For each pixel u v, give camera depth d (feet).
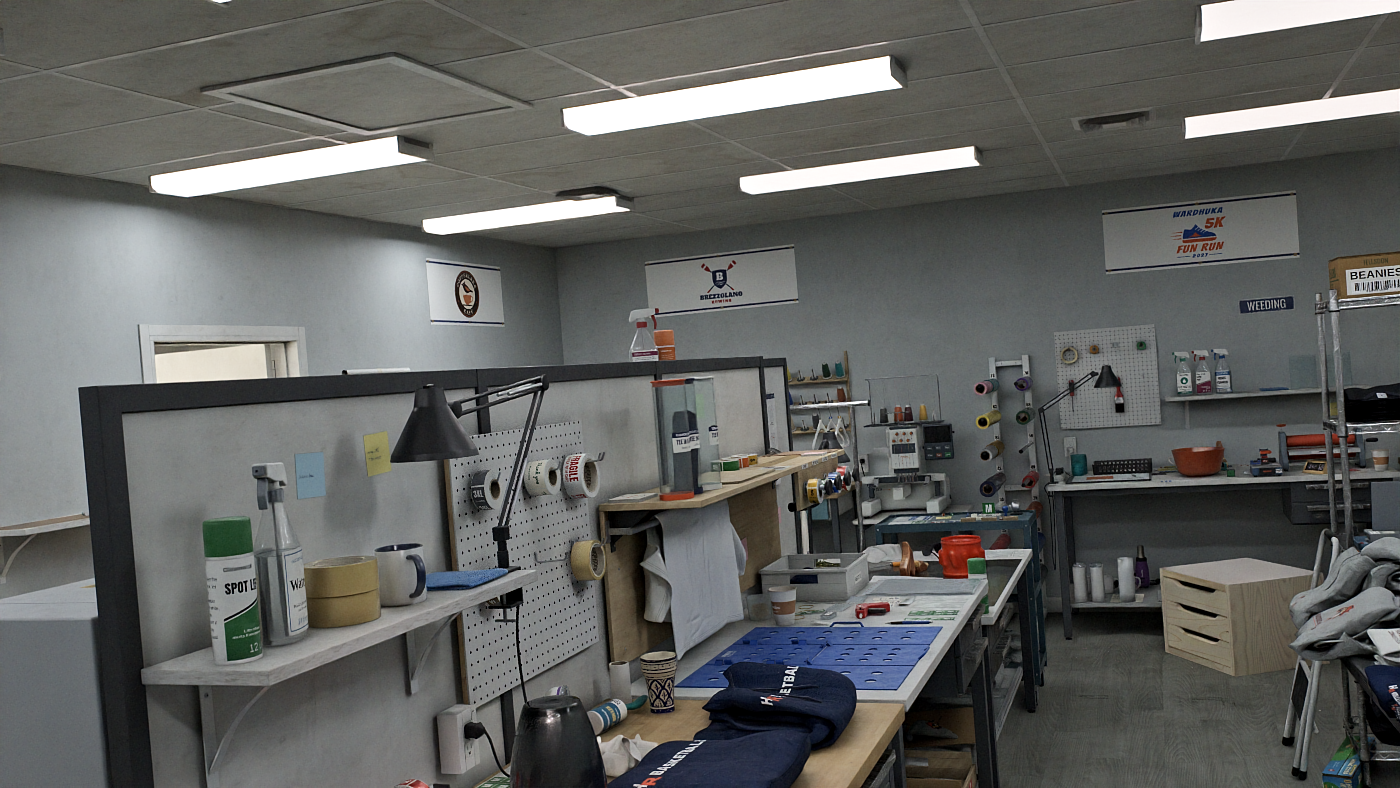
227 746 6.107
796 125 17.004
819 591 13.905
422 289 24.329
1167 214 25.188
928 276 26.883
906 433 25.220
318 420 7.130
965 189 25.021
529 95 14.039
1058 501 23.657
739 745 7.887
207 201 18.907
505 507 7.972
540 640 9.230
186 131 14.492
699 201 23.741
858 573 14.338
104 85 12.205
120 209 17.290
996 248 26.371
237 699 6.366
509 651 8.790
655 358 12.822
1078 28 12.972
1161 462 25.441
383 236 23.206
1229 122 18.535
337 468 7.265
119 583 5.665
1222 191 24.830
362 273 22.509
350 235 22.246
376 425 7.655
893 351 27.212
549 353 29.249
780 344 28.076
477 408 7.722
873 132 17.976
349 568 6.419
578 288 29.715
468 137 16.090
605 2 10.814
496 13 10.885
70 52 11.050
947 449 25.421
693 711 9.768
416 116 14.553
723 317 28.508
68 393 16.256
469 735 8.009
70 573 16.095
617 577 10.652
